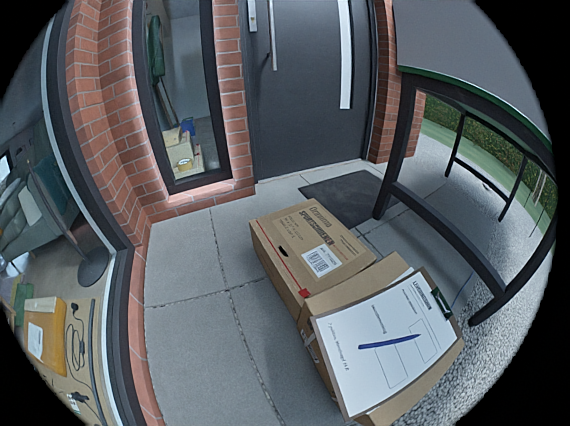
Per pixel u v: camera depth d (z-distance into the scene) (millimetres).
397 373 151
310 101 931
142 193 742
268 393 292
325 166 1244
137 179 695
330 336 243
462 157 1638
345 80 929
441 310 211
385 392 129
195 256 688
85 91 292
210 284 587
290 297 426
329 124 1067
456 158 969
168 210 853
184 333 432
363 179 1085
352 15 610
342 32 706
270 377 333
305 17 594
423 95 1032
